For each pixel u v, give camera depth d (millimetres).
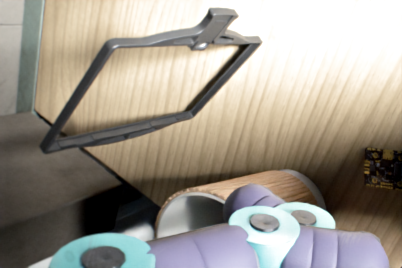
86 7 455
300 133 370
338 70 340
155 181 471
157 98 439
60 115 276
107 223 506
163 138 449
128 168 486
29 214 406
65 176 468
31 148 486
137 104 455
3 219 390
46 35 497
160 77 430
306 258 80
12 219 394
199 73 406
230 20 296
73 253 67
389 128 332
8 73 508
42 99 531
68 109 271
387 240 356
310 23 341
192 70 409
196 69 406
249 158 403
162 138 449
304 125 366
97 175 488
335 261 81
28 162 465
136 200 572
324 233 84
